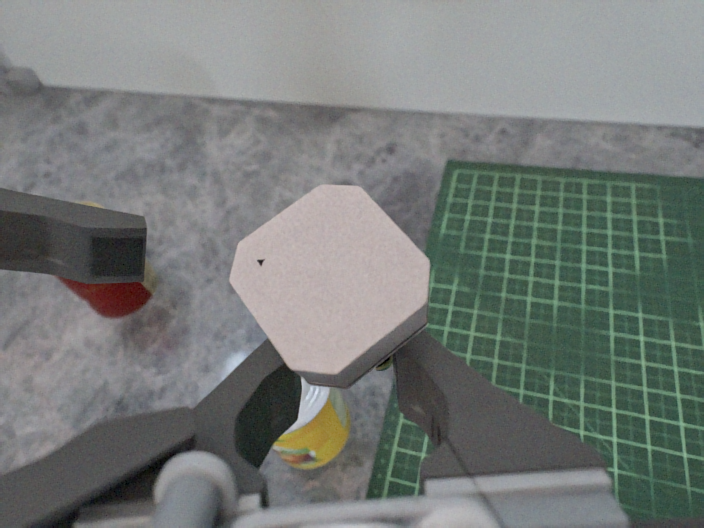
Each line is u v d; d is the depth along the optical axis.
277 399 0.162
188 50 0.740
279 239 0.157
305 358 0.141
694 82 0.567
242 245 0.158
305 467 0.429
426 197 0.604
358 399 0.463
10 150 0.794
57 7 0.749
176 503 0.096
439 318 0.499
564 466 0.110
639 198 0.553
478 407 0.132
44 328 0.568
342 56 0.671
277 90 0.752
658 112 0.607
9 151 0.792
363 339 0.141
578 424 0.420
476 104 0.671
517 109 0.659
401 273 0.148
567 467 0.110
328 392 0.364
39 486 0.097
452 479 0.110
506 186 0.593
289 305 0.148
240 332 0.527
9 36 0.829
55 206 0.177
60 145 0.783
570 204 0.562
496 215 0.568
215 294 0.562
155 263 0.604
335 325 0.144
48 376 0.529
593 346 0.459
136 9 0.708
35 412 0.505
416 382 0.159
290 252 0.155
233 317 0.539
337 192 0.162
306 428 0.358
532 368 0.454
